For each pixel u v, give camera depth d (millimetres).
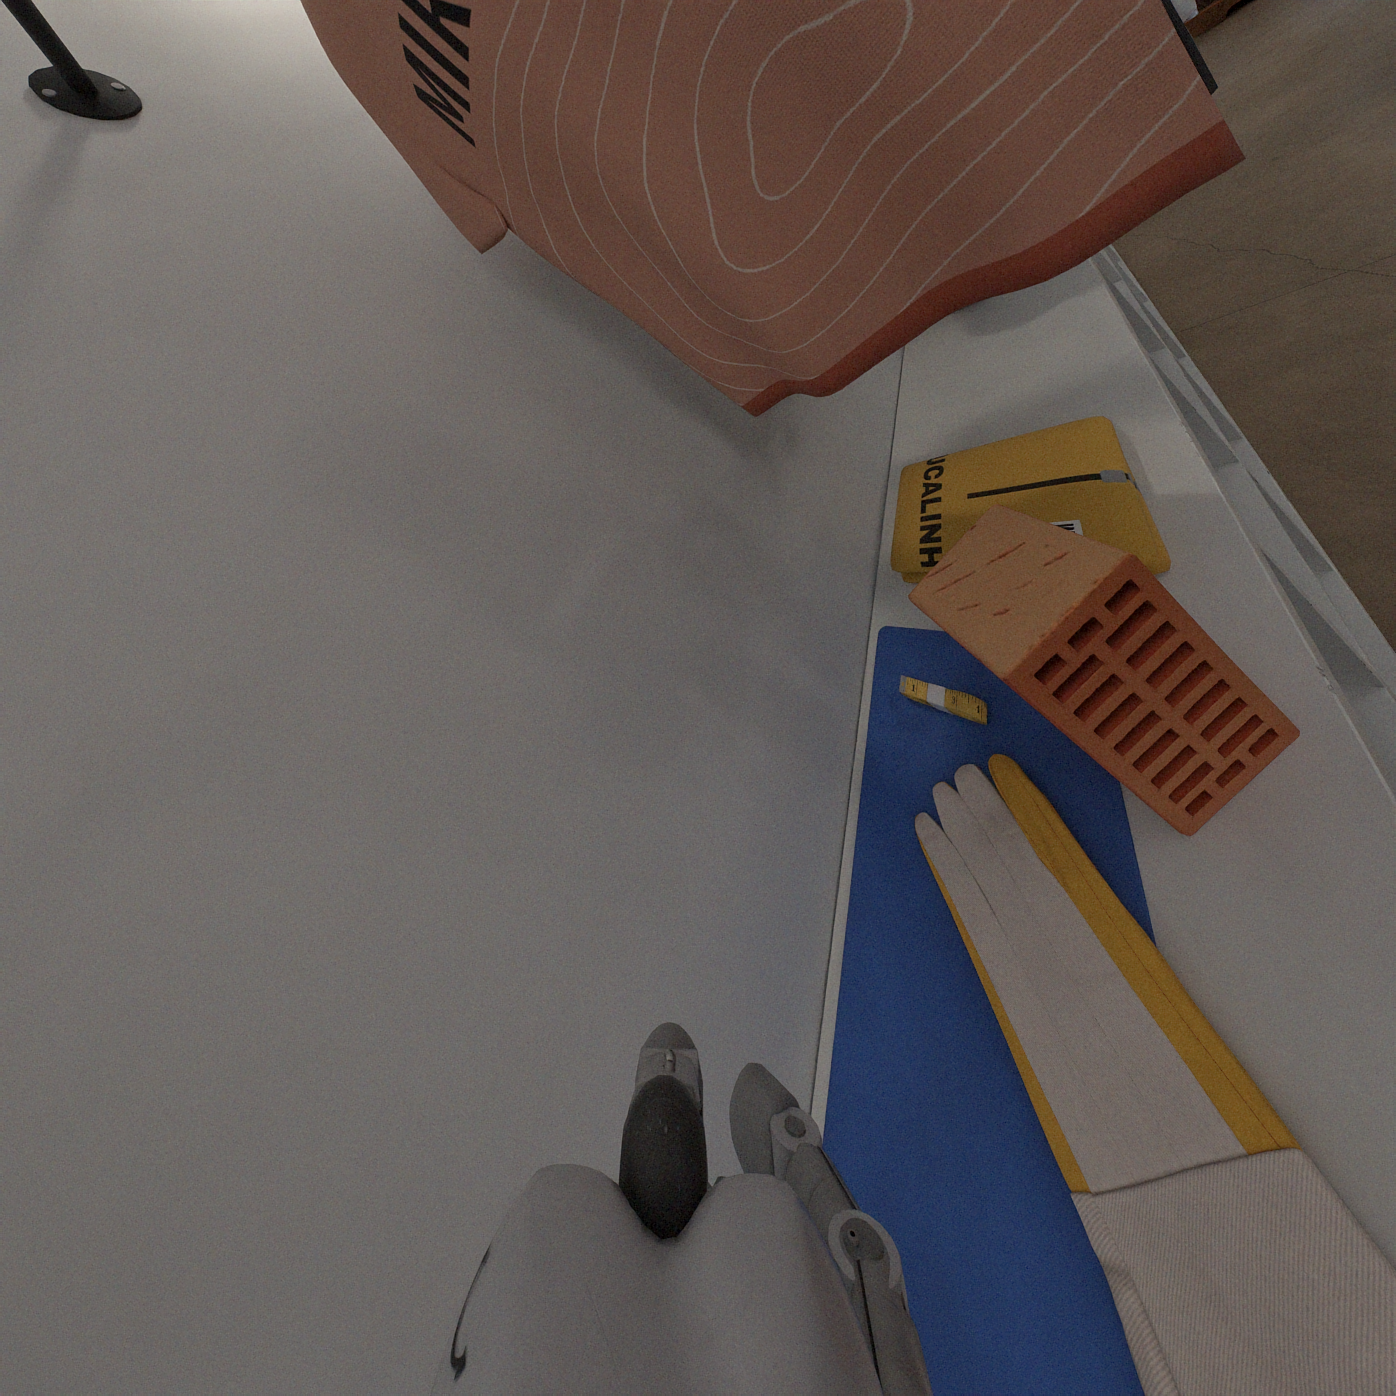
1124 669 245
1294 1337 173
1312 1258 179
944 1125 282
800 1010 365
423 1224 231
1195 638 246
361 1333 210
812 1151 110
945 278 252
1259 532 578
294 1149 221
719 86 227
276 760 272
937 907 353
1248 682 258
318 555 325
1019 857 322
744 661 477
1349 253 1039
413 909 276
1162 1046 233
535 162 323
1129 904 281
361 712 302
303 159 454
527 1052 276
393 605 336
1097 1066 246
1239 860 261
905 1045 318
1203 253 1369
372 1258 220
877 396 908
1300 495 833
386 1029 251
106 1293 185
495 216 396
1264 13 1945
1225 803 277
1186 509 398
